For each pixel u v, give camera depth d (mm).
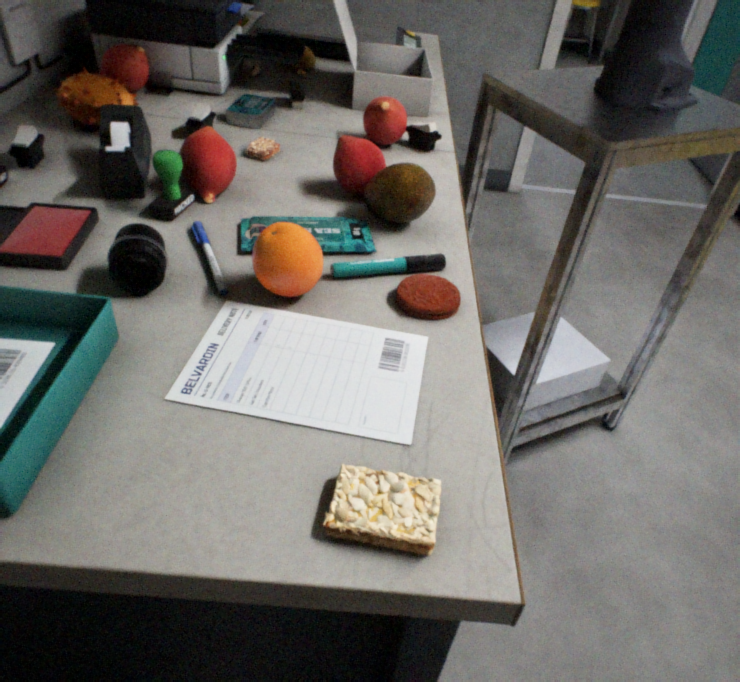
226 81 1086
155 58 1034
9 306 544
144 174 767
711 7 3584
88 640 570
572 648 1309
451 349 604
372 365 570
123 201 756
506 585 414
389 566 415
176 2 990
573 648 1309
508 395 1488
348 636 551
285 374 547
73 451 461
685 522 1599
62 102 873
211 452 474
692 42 3791
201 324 591
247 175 850
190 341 571
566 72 1369
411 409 531
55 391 451
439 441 508
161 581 401
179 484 448
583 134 1101
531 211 2917
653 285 2508
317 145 957
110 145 780
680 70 1215
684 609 1408
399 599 407
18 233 652
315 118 1045
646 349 1625
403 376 562
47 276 623
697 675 1295
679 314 2361
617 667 1289
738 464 1780
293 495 451
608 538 1534
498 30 2608
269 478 461
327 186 851
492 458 500
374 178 757
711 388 2035
